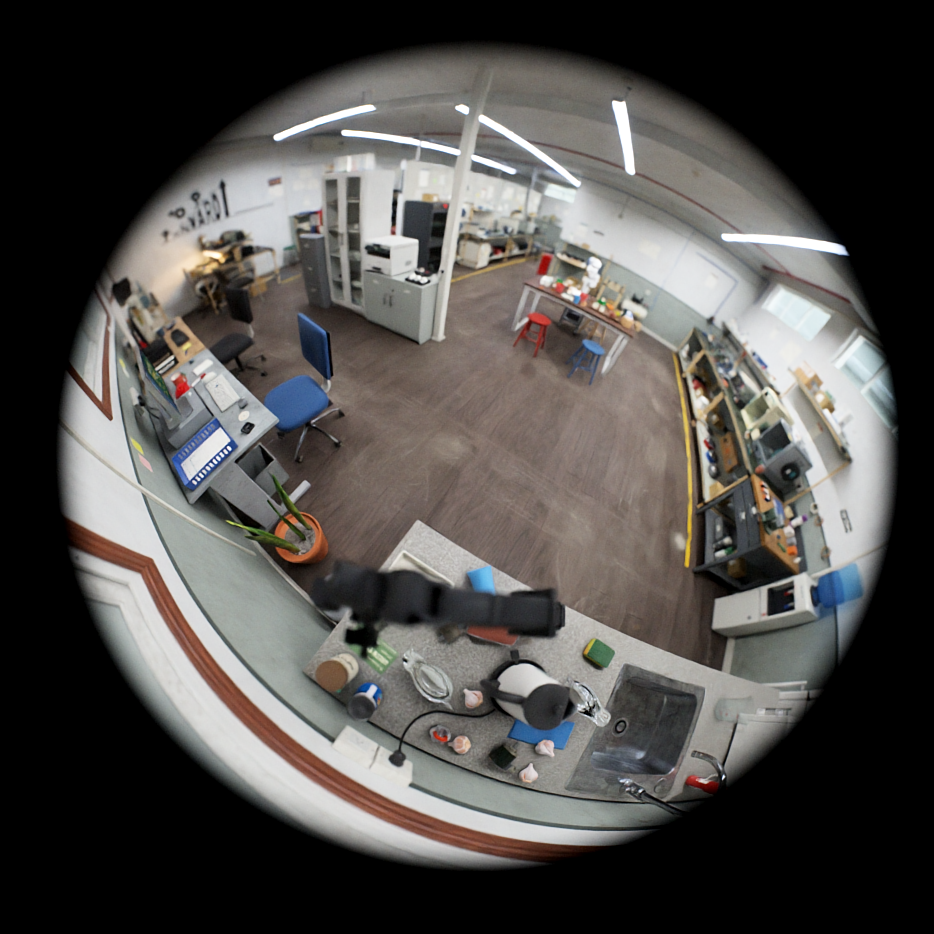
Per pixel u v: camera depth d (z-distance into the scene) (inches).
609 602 63.40
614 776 15.27
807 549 44.41
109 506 9.68
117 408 19.63
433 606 11.69
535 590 16.21
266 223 117.83
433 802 9.36
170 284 82.05
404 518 67.56
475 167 244.06
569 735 19.27
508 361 116.72
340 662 17.91
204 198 64.74
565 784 15.03
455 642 24.86
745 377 97.27
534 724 14.72
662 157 52.33
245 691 10.36
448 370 104.82
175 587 12.96
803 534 48.58
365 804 6.43
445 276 90.72
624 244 155.20
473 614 11.90
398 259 87.71
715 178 37.27
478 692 21.03
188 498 30.20
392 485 72.18
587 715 18.85
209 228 82.94
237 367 78.70
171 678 5.91
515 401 101.68
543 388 110.28
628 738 22.63
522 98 40.54
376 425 82.63
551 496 80.26
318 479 68.06
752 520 56.54
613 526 78.09
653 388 136.59
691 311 161.34
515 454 86.83
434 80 34.27
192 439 33.88
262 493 49.61
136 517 13.36
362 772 9.83
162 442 33.36
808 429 59.77
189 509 29.24
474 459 82.58
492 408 96.92
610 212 141.38
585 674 24.21
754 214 47.50
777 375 86.80
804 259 43.88
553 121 58.50
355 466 72.97
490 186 160.44
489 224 200.77
